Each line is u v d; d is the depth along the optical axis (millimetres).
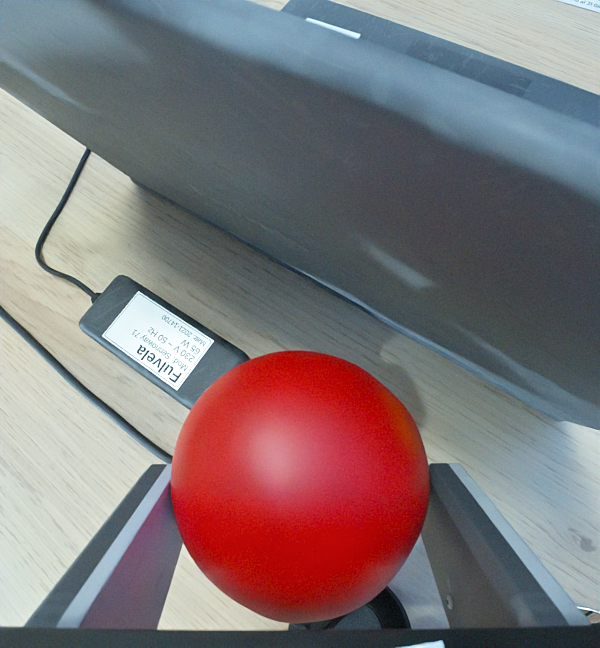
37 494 260
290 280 291
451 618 86
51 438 271
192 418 95
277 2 389
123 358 256
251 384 91
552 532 224
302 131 59
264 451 81
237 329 283
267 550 79
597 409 137
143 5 51
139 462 260
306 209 103
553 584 64
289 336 277
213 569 85
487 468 238
